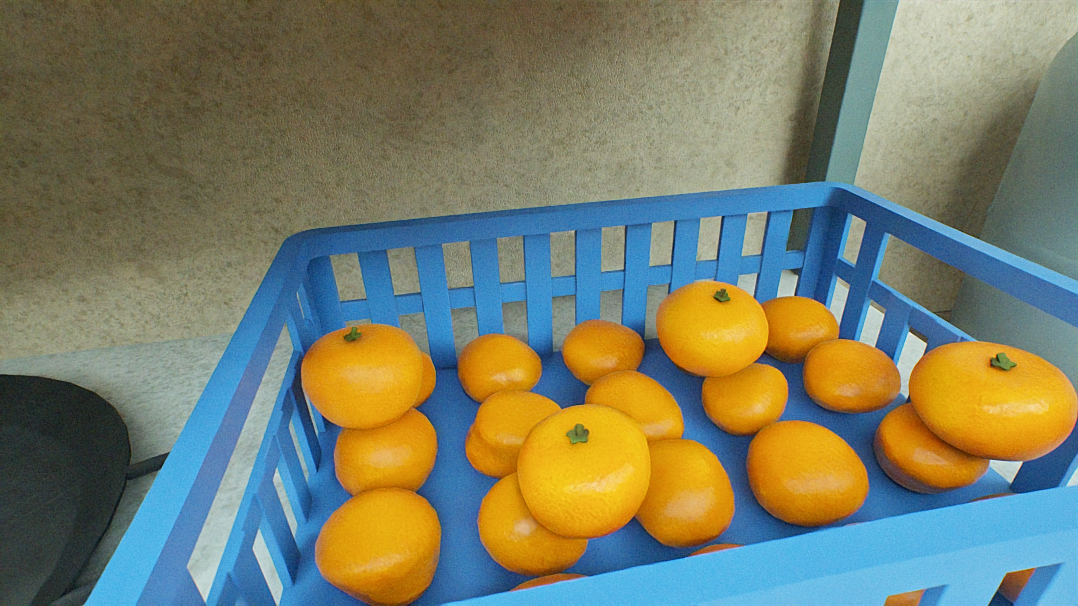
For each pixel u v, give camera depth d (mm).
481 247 374
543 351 423
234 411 207
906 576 144
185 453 181
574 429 229
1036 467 286
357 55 419
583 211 369
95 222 441
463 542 284
